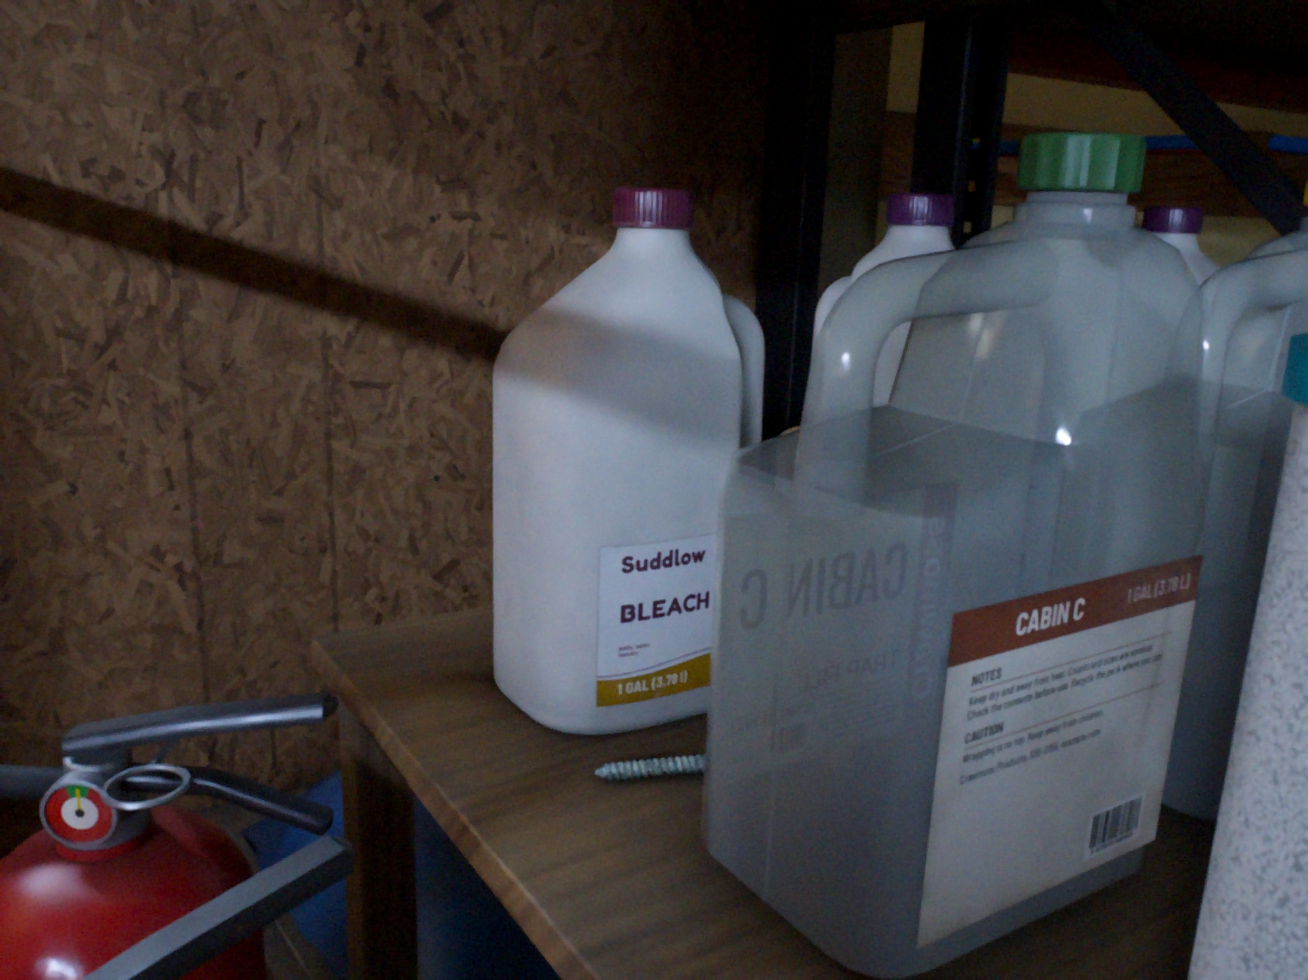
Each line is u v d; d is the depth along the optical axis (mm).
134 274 1095
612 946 419
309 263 1185
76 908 457
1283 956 252
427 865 970
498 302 1314
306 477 1237
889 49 1559
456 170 1249
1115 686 416
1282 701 251
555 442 542
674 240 572
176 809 529
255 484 1208
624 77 1335
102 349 1095
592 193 1348
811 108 1337
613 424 537
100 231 1070
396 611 1336
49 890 463
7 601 1102
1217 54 1577
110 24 1035
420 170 1226
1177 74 1096
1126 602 406
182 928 338
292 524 1241
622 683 574
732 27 1400
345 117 1170
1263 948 257
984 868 397
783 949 421
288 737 1298
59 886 464
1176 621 429
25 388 1067
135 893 467
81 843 472
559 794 526
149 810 507
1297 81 1662
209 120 1100
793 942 425
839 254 1597
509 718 601
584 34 1294
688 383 551
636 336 542
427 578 1348
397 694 625
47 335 1067
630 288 554
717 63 1401
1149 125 2130
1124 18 1142
